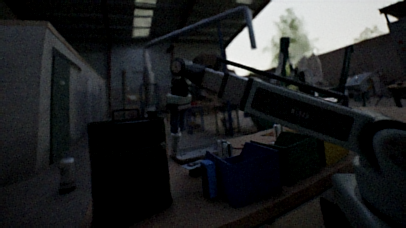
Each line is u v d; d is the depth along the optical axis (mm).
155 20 12410
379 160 304
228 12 5404
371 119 349
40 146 2576
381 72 6963
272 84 511
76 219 1494
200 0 11381
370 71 7407
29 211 1694
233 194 428
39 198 1872
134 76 14046
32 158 2421
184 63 654
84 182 2216
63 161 2020
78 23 11147
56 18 10253
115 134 429
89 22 11341
